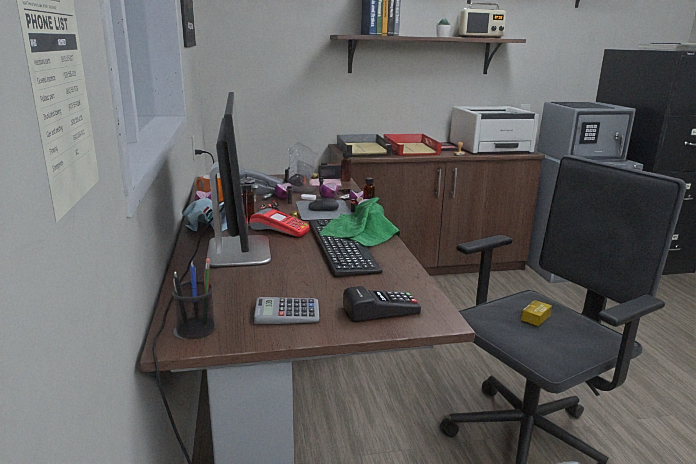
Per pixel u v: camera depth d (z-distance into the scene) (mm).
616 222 1701
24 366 549
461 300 2911
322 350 1099
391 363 2328
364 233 1703
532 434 1922
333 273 1421
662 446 1877
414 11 3082
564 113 2997
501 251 3217
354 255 1515
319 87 3122
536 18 3236
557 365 1529
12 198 540
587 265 1799
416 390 2151
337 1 2982
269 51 3001
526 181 3090
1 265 509
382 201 2956
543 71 3359
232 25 2919
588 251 1791
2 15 537
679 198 1537
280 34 2982
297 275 1420
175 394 1558
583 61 3388
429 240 3096
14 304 533
